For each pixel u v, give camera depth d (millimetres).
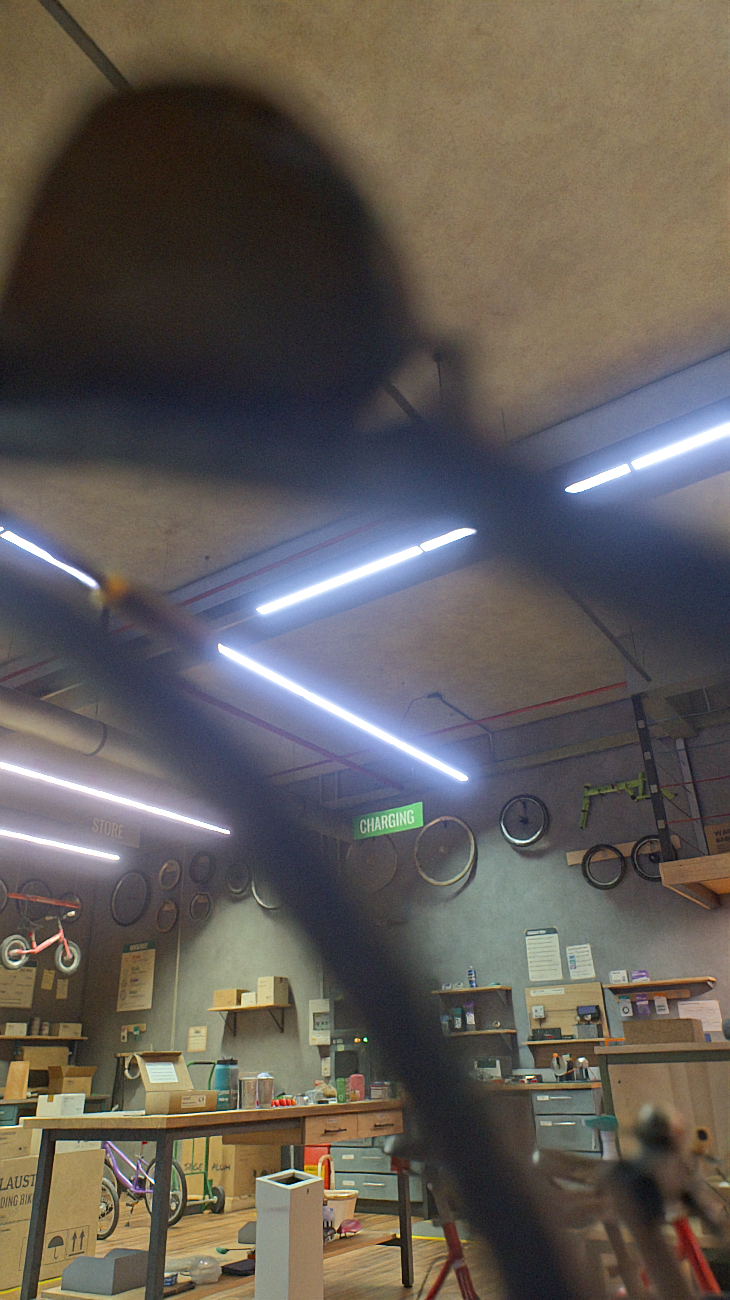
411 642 6540
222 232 313
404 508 219
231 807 207
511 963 7352
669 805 7084
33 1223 3598
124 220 310
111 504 4877
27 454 344
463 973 7567
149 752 233
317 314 345
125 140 274
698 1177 837
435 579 5095
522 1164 147
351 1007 170
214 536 5192
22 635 289
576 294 3656
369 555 4440
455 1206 146
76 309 365
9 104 2892
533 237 3402
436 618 6207
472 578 5097
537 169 3149
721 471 4273
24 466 352
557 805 7647
